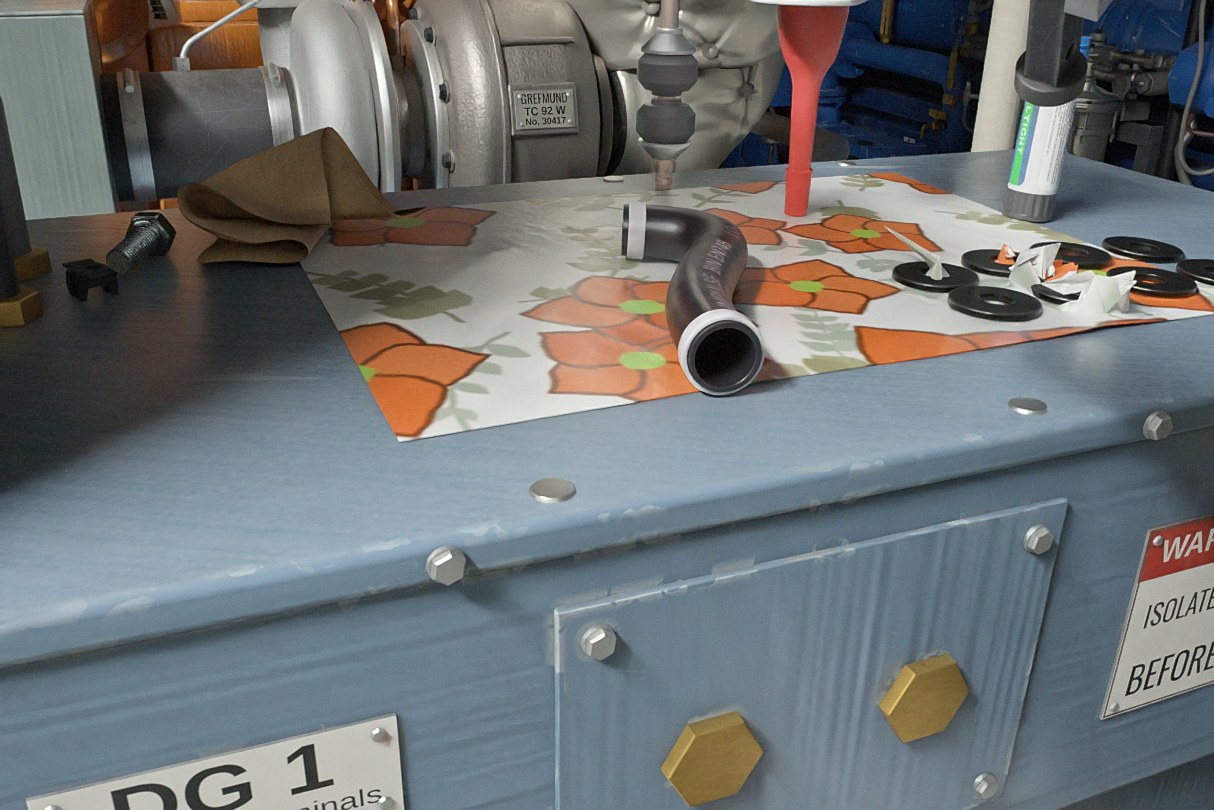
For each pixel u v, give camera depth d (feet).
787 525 1.045
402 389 1.161
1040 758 1.366
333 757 0.943
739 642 1.068
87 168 3.074
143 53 4.467
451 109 3.502
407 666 0.940
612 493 0.965
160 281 1.496
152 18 4.790
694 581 1.018
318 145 1.634
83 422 1.078
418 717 0.966
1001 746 1.306
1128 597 1.304
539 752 1.037
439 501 0.946
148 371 1.202
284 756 0.923
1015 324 1.389
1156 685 1.397
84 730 0.847
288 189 1.642
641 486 0.978
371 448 1.038
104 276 1.395
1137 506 1.242
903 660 1.173
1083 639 1.302
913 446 1.065
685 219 1.555
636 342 1.303
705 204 1.945
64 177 3.060
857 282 1.538
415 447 1.042
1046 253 1.550
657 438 1.069
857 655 1.142
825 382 1.208
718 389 1.151
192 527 0.898
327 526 0.904
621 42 3.752
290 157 1.642
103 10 3.909
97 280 1.412
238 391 1.156
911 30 9.332
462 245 1.674
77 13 2.916
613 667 1.018
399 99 3.628
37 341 1.280
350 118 3.347
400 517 0.920
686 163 4.078
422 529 0.903
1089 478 1.190
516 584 0.951
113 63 4.435
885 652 1.157
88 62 2.972
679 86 1.939
